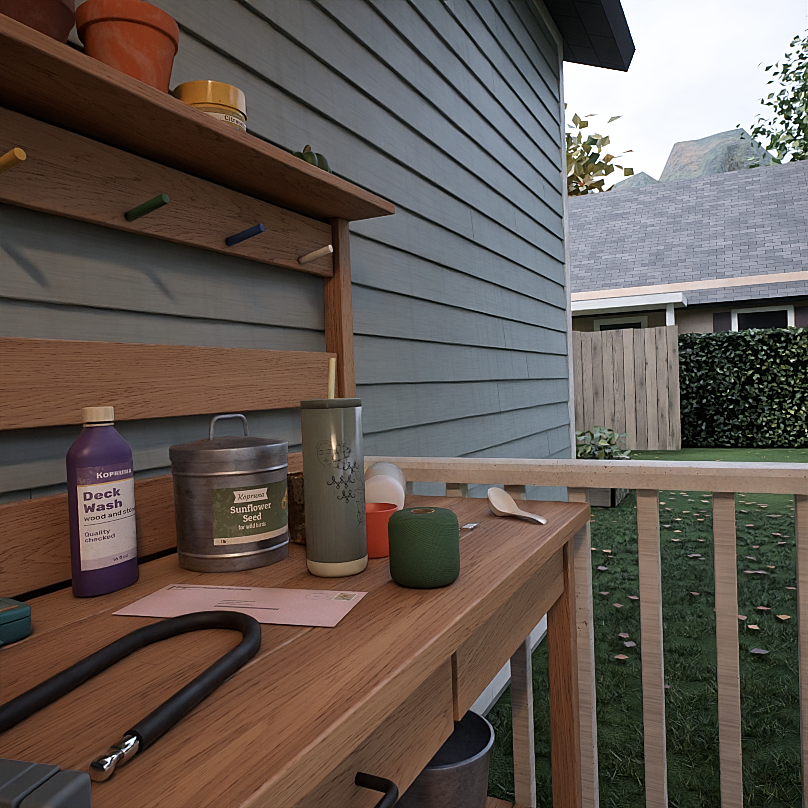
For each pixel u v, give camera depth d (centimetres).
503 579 76.6
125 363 90.4
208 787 38.1
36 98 77.8
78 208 84.5
